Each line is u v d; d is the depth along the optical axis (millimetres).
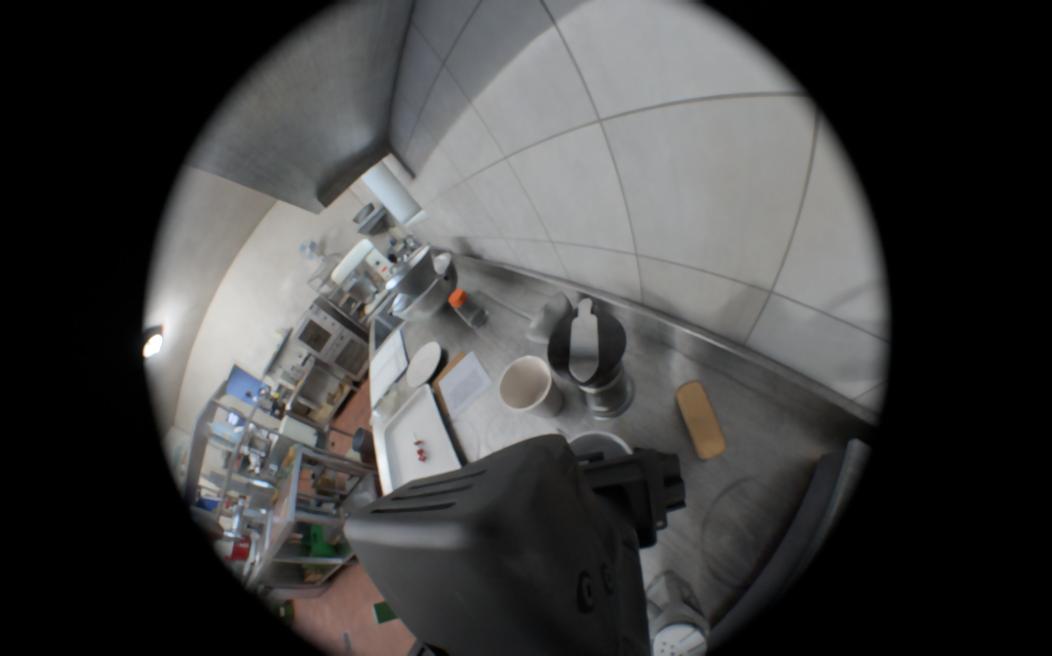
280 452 905
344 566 1023
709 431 165
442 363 543
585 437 196
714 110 60
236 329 1689
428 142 295
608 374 192
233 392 4334
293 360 2457
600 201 197
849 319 52
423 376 533
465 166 301
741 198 88
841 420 68
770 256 94
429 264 608
